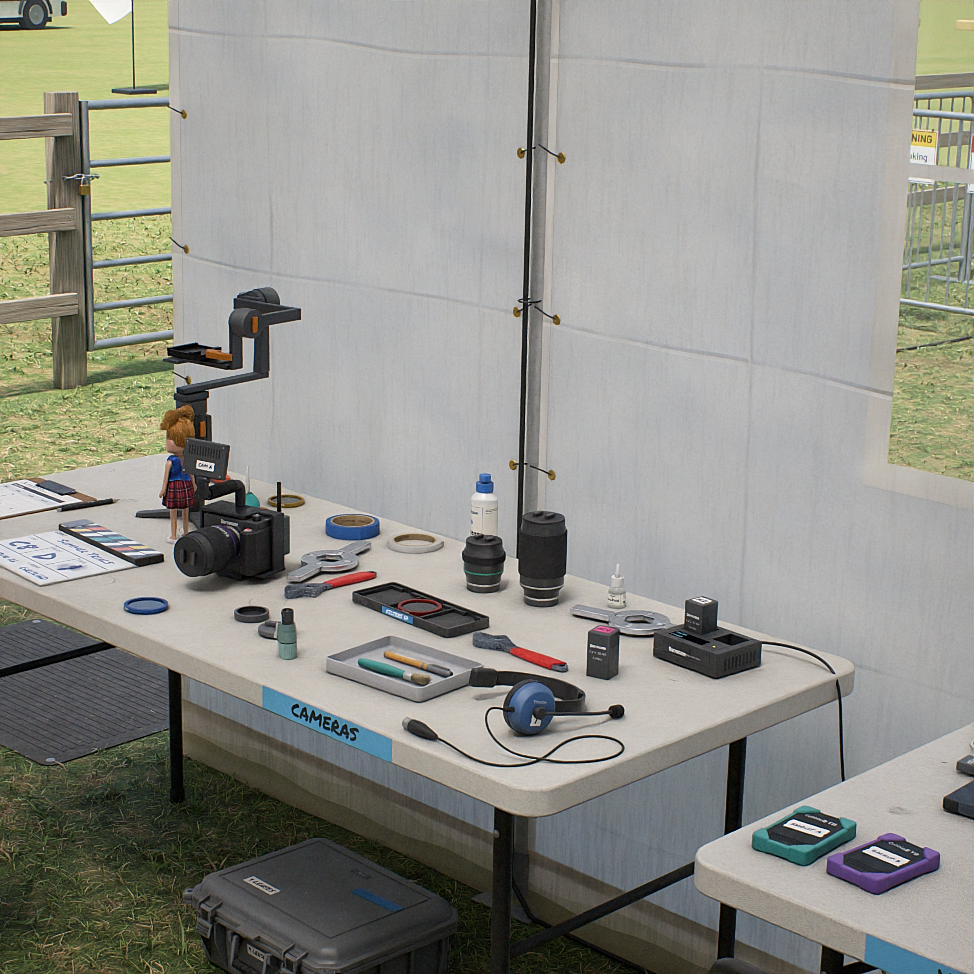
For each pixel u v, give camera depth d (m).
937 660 3.229
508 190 3.722
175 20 4.325
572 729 2.918
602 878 3.850
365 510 4.159
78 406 8.204
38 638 5.462
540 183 3.650
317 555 3.666
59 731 4.828
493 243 3.773
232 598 3.467
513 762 2.795
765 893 2.436
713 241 3.406
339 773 4.364
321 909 3.604
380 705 2.994
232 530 3.535
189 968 3.735
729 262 3.390
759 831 2.542
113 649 5.394
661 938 3.764
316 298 4.153
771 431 3.384
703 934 3.687
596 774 2.780
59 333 8.453
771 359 3.358
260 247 4.256
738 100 3.324
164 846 4.237
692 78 3.375
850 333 3.242
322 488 4.245
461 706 2.997
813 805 2.675
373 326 4.044
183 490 3.747
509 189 3.720
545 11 3.572
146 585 3.526
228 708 4.613
